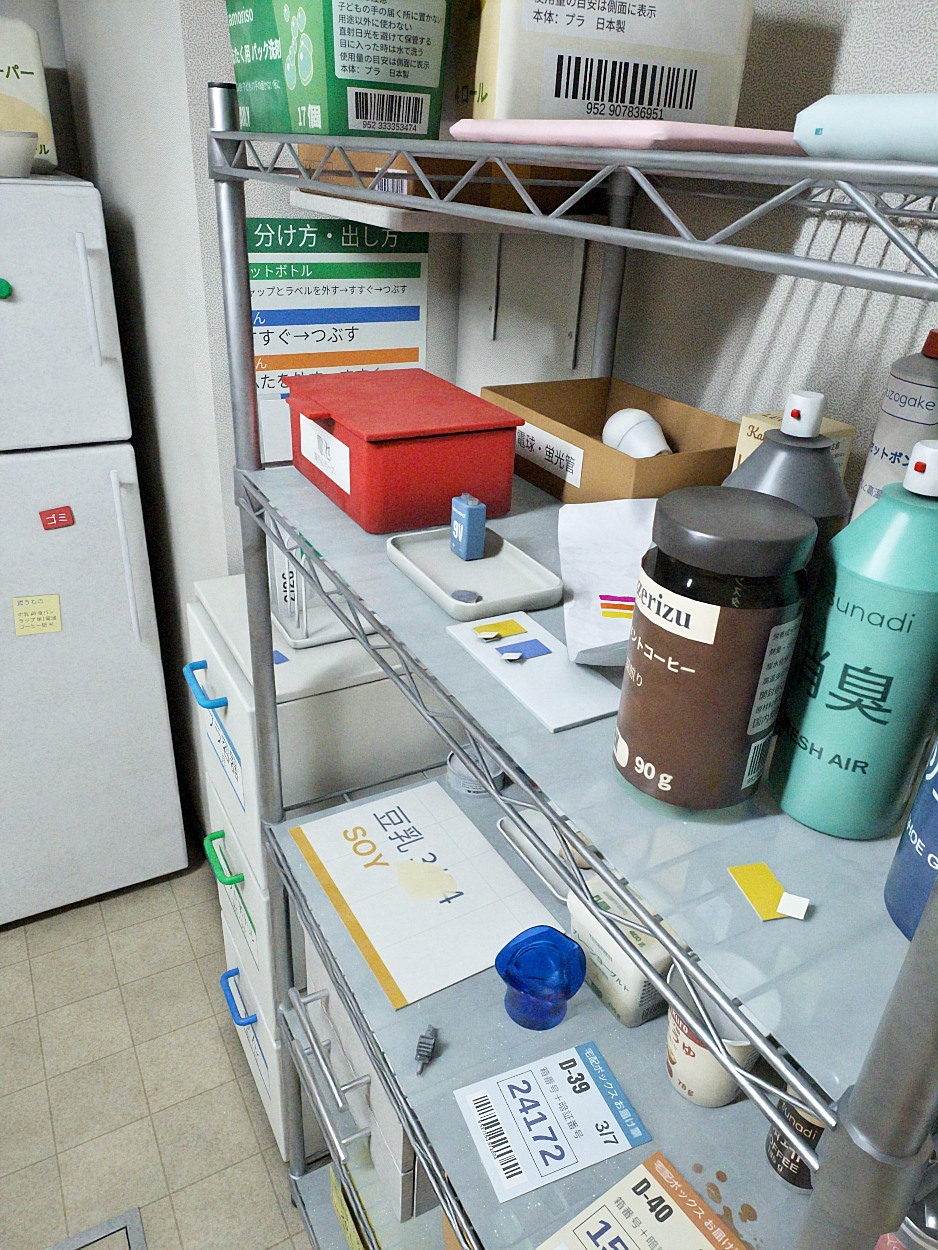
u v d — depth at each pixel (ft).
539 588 2.138
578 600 2.109
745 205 2.752
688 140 1.261
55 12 5.715
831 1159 1.008
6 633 5.255
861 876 1.348
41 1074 5.305
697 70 2.138
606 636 1.960
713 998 1.143
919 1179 0.975
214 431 4.126
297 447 2.772
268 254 3.870
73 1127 5.034
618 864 3.322
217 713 4.033
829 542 1.328
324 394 2.573
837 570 1.272
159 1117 5.112
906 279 0.733
